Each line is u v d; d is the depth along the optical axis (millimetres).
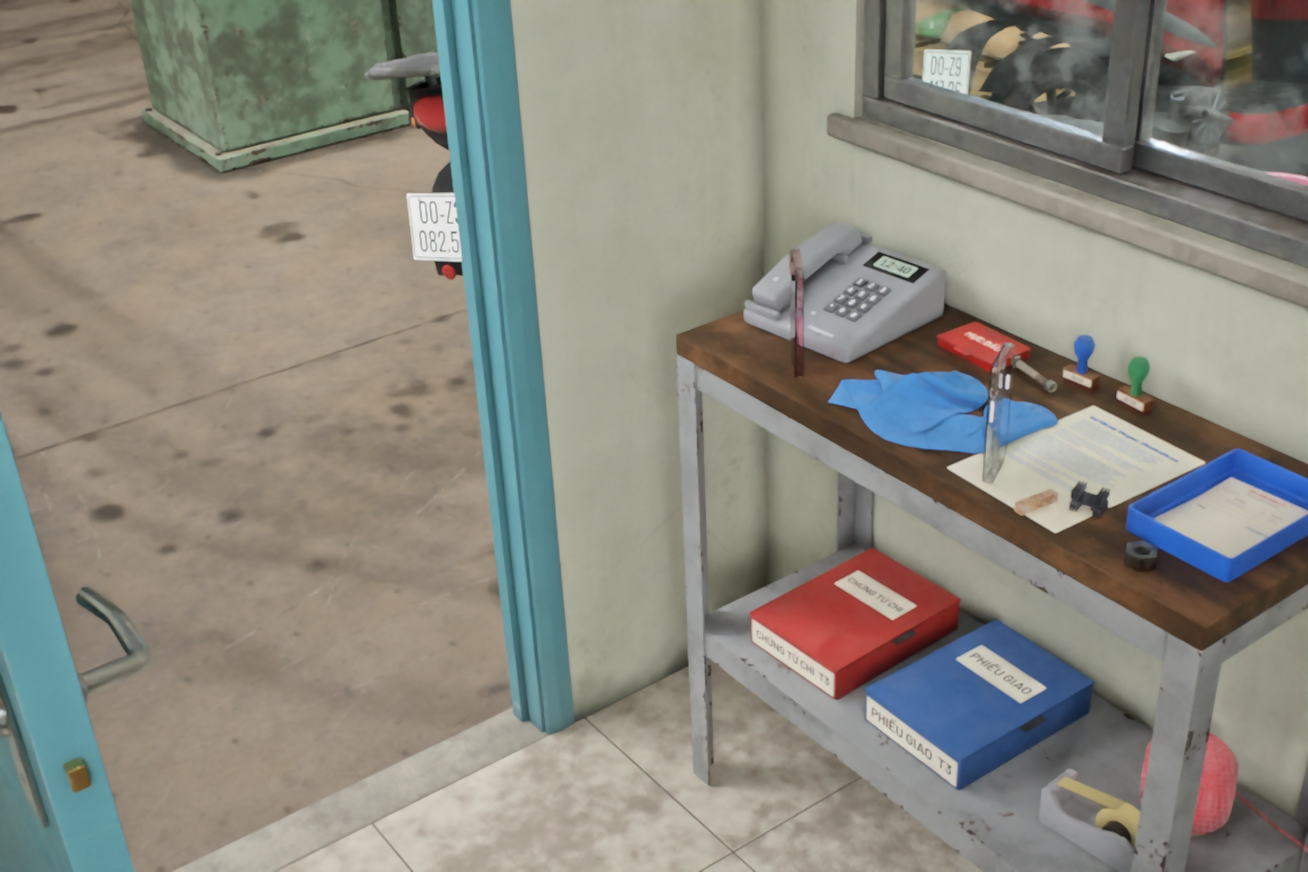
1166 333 1845
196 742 2600
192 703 2690
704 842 2346
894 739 2073
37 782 1079
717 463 2568
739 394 2020
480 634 2829
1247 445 1778
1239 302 1745
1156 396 1890
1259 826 1914
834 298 2066
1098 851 1871
